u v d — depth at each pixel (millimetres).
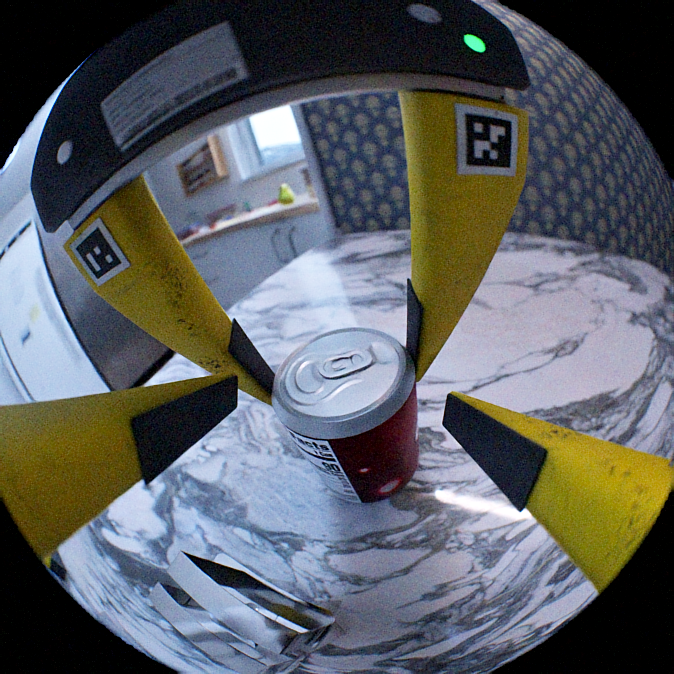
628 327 155
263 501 157
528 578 58
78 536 96
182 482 178
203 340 85
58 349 1092
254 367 112
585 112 128
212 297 88
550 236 394
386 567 103
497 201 53
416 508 131
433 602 74
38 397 873
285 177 1402
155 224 57
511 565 74
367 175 536
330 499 151
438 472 147
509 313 251
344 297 372
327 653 51
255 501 158
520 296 269
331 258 527
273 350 310
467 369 210
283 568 112
